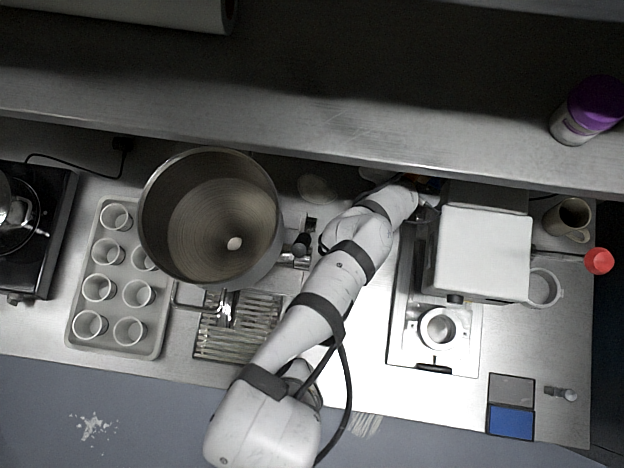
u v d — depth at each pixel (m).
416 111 0.624
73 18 0.661
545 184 0.603
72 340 1.201
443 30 0.649
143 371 1.200
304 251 0.761
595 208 1.271
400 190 0.788
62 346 1.217
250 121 0.625
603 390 1.228
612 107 0.542
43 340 1.220
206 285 0.748
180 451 2.003
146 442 2.012
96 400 2.051
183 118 0.627
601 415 1.222
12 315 1.235
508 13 0.653
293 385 0.659
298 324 0.560
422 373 1.189
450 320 1.139
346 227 0.686
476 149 0.612
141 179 1.308
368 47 0.645
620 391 1.160
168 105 0.632
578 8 0.312
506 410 1.154
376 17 0.655
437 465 1.976
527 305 1.199
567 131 0.584
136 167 1.316
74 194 1.287
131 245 1.266
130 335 1.215
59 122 0.650
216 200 0.953
